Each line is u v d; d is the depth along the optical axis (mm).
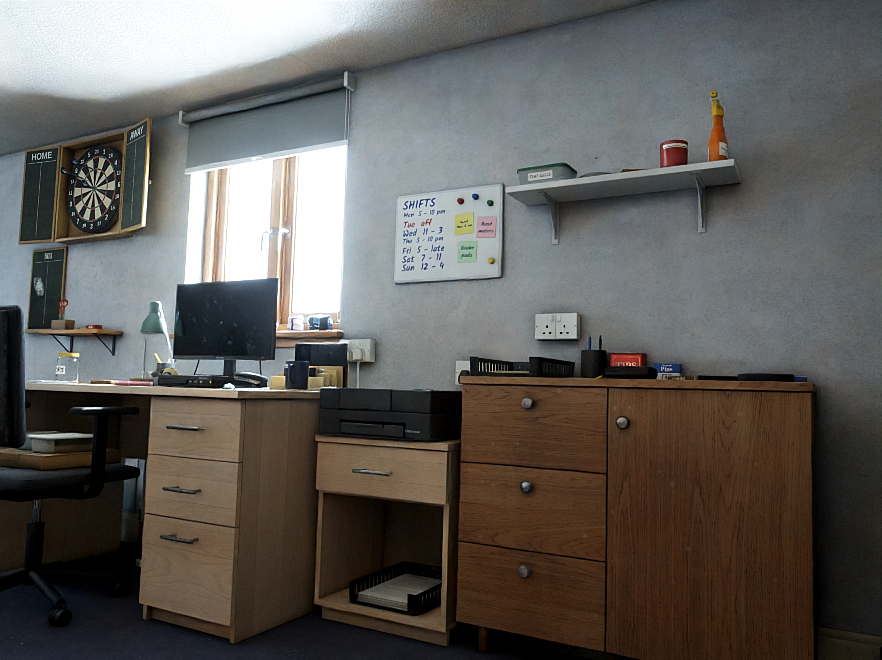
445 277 2577
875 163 1958
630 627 1787
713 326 2128
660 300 2211
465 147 2598
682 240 2193
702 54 2211
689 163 2203
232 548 2054
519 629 1928
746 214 2109
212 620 2068
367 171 2807
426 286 2630
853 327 1951
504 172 2512
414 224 2662
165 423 2234
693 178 2082
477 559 2006
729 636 1675
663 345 2195
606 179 2142
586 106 2383
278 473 2220
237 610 2059
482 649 2035
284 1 2362
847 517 1920
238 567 2065
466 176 2586
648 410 1810
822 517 1949
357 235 2805
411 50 2679
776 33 2111
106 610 2308
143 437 3058
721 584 1693
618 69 2340
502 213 2491
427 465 2097
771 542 1649
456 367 2498
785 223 2056
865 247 1953
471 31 2524
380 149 2785
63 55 2803
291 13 2437
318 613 2339
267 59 2787
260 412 2153
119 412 2304
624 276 2272
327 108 2912
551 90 2450
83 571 2416
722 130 2064
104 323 3521
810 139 2042
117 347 3458
